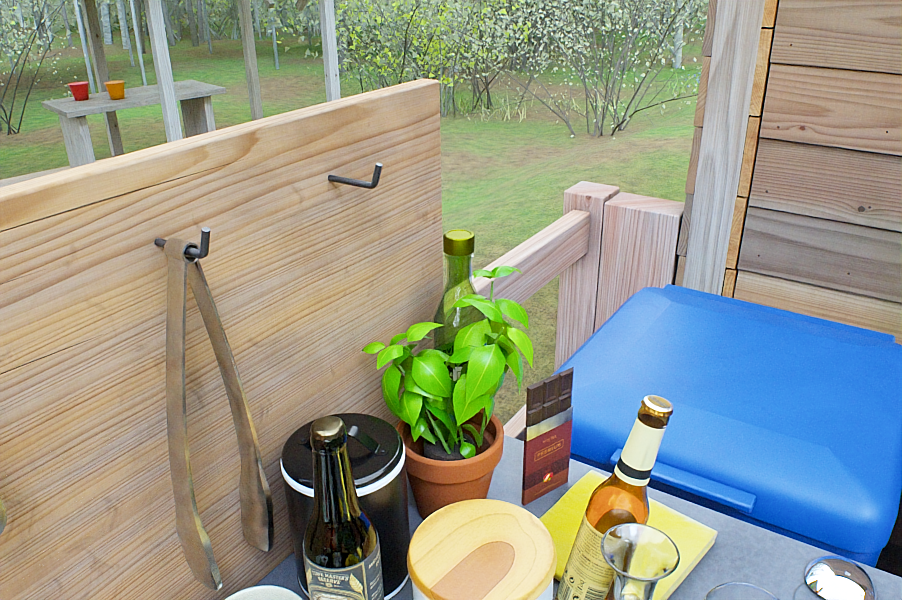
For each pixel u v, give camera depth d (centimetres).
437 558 59.1
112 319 49.0
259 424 63.8
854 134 117.8
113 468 51.8
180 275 48.9
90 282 47.0
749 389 100.0
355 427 63.5
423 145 74.7
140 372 51.9
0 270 41.8
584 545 58.9
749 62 122.7
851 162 120.1
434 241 80.7
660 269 146.5
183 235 52.4
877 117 115.1
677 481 88.6
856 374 103.2
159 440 54.8
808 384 100.9
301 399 67.8
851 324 129.9
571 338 165.0
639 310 123.9
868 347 110.3
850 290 127.5
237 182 55.5
